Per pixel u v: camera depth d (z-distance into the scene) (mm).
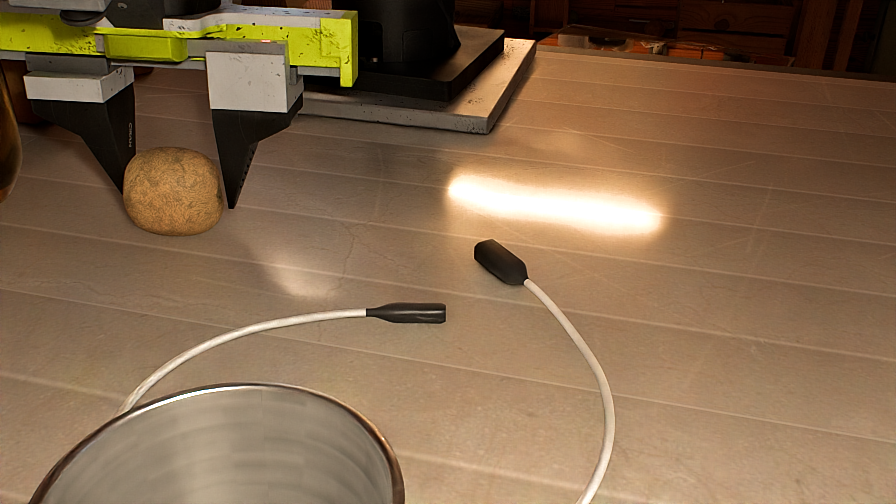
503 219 474
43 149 549
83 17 323
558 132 587
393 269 425
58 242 444
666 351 369
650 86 675
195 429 206
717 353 368
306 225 464
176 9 386
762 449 317
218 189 439
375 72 606
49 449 311
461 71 611
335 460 205
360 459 197
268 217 472
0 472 301
